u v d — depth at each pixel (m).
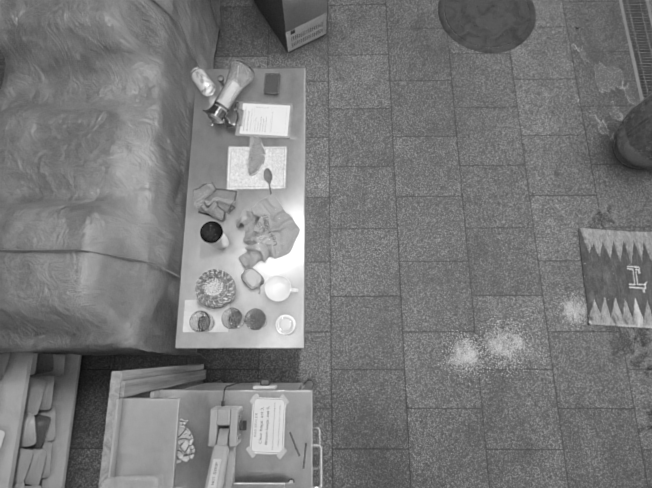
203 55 2.434
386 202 2.574
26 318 1.490
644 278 2.419
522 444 2.229
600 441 2.226
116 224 1.588
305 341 2.378
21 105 1.811
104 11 1.645
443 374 2.322
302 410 1.491
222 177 1.834
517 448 2.224
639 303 2.384
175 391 1.514
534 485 2.180
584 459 2.206
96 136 1.700
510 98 2.735
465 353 2.348
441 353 2.350
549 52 2.815
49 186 1.703
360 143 2.674
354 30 2.884
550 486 2.178
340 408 2.288
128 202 1.698
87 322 1.494
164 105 1.871
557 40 2.837
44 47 1.732
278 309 1.689
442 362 2.338
